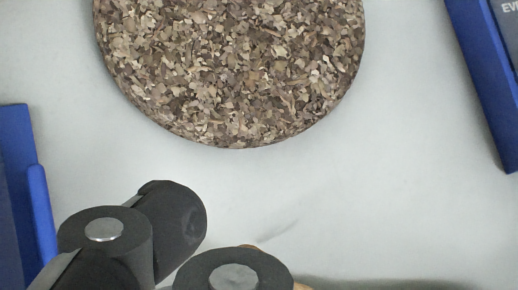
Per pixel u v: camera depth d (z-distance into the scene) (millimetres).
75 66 294
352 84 327
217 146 299
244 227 298
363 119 324
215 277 112
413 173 325
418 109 333
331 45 313
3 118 277
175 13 296
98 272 148
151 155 294
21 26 291
